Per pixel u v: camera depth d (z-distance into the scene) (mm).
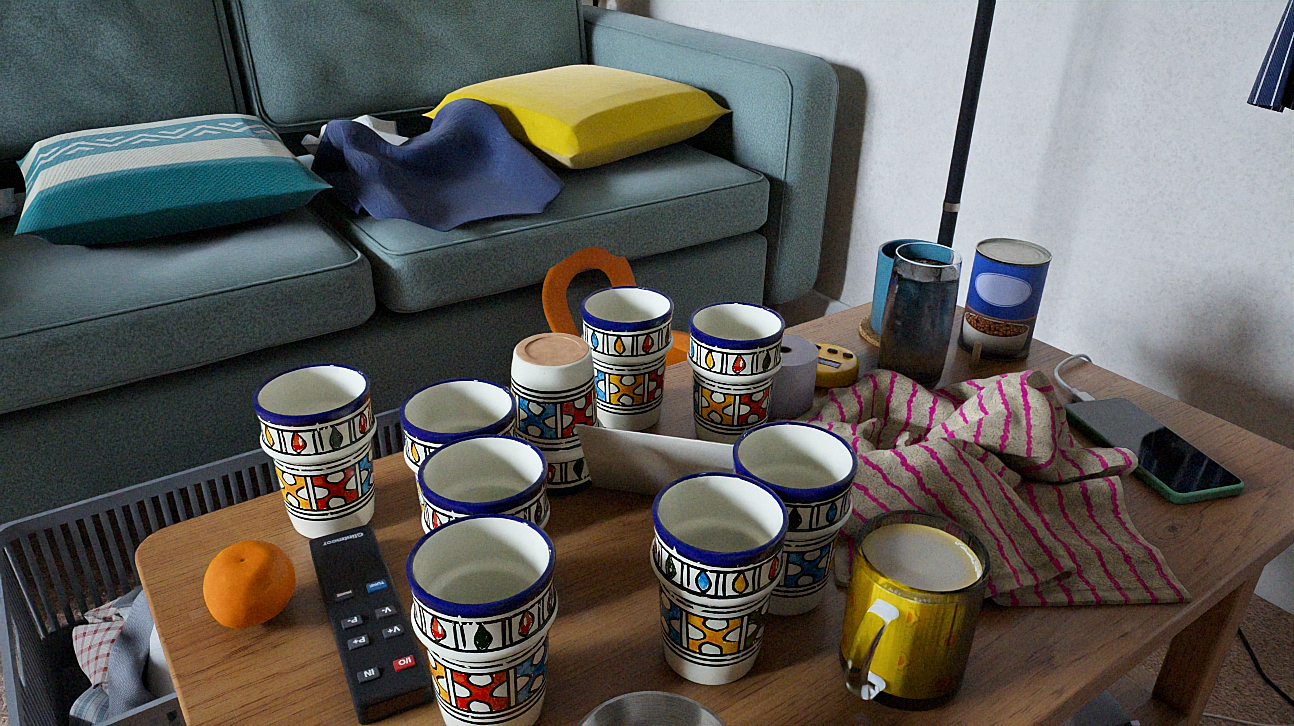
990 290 967
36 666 986
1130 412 884
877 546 582
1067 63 1341
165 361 1127
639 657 613
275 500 756
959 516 685
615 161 1622
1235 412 1270
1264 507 772
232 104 1631
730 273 1656
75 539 1080
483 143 1483
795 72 1561
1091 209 1368
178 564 685
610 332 800
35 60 1441
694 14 1997
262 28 1617
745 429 815
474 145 1475
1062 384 944
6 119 1434
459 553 560
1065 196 1396
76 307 1069
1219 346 1265
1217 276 1244
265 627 630
